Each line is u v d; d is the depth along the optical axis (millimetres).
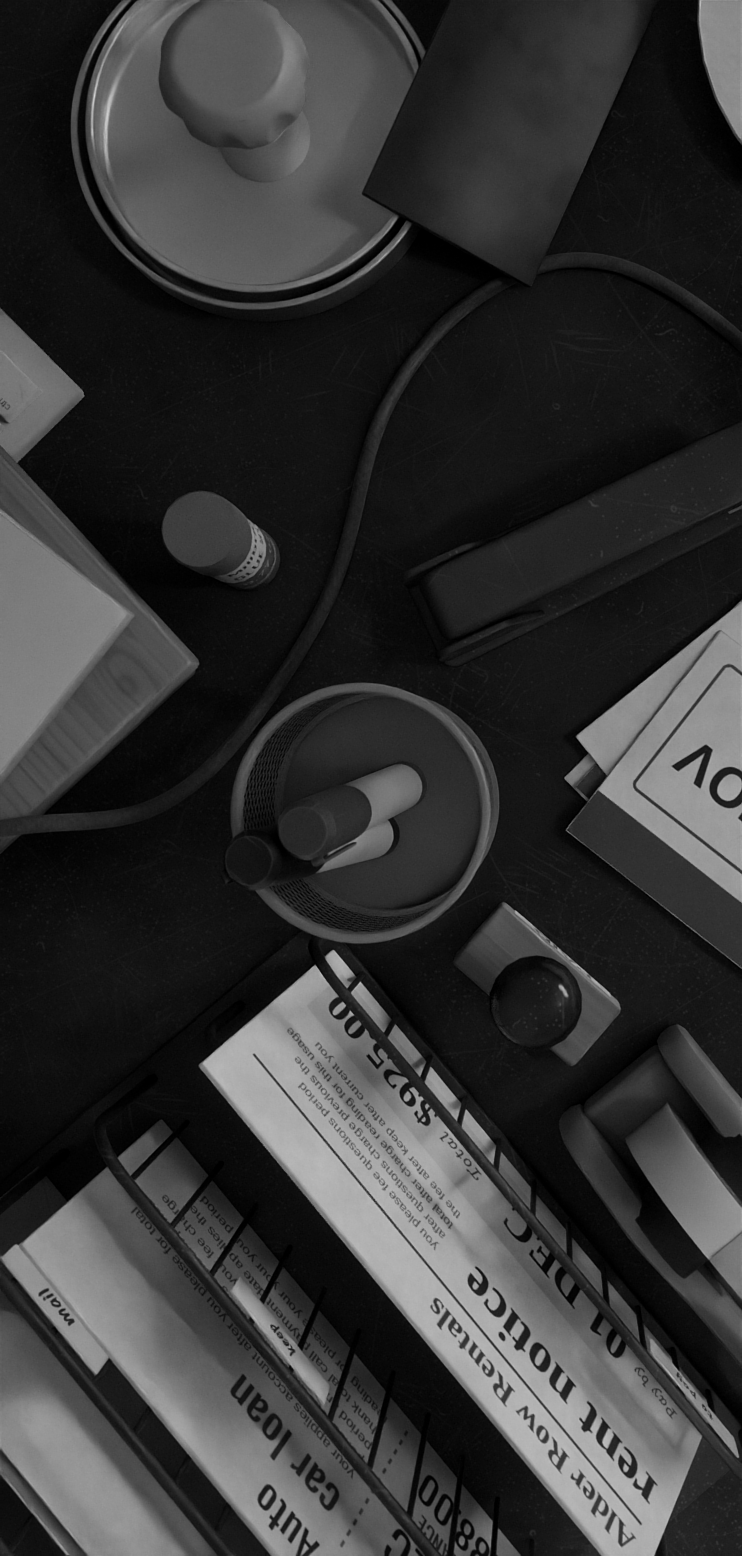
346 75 651
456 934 647
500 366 655
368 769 646
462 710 650
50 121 657
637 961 647
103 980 646
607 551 598
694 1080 608
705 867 639
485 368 655
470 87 630
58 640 549
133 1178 553
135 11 635
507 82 635
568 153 645
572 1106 639
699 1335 642
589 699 650
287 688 650
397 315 655
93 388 654
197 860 648
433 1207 592
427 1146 609
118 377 654
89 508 652
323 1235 637
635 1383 611
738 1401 642
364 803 551
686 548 645
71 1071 645
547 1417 569
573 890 648
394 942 647
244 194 650
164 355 654
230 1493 548
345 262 632
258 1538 547
